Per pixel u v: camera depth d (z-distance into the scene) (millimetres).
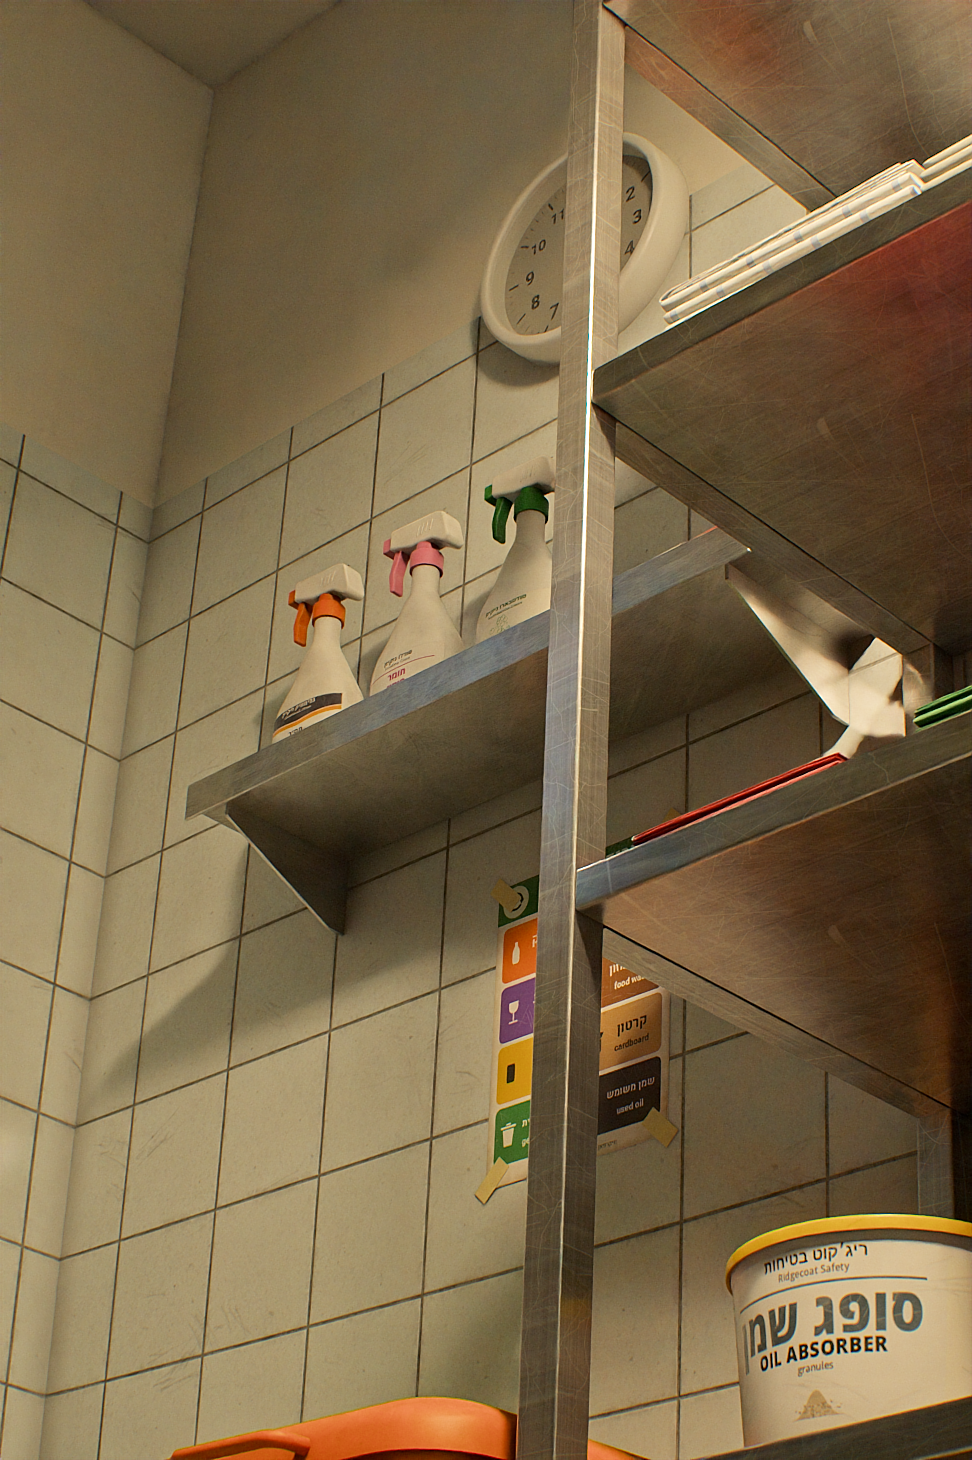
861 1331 1554
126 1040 2874
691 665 2382
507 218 2910
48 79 3397
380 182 3221
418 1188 2453
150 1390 2609
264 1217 2592
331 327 3163
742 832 1682
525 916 2498
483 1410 1665
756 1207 2159
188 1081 2766
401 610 2638
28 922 2926
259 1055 2699
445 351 2969
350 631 2881
